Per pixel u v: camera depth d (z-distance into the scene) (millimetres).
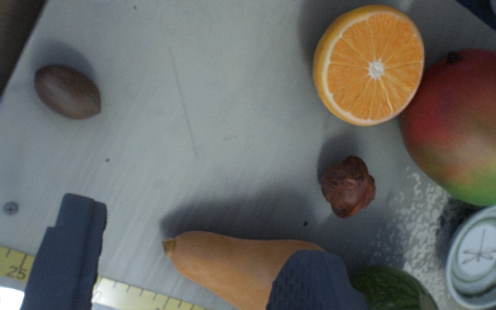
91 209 134
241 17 352
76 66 323
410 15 398
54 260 118
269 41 363
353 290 149
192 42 344
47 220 339
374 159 419
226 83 360
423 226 454
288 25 365
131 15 327
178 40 341
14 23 337
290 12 364
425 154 369
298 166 396
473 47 427
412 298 376
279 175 392
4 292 1158
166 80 344
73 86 300
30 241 338
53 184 335
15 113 317
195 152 364
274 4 358
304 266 159
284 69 372
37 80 299
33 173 329
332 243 424
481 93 346
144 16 330
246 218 391
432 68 379
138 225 362
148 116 346
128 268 367
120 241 360
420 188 443
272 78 371
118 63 331
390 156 424
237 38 355
